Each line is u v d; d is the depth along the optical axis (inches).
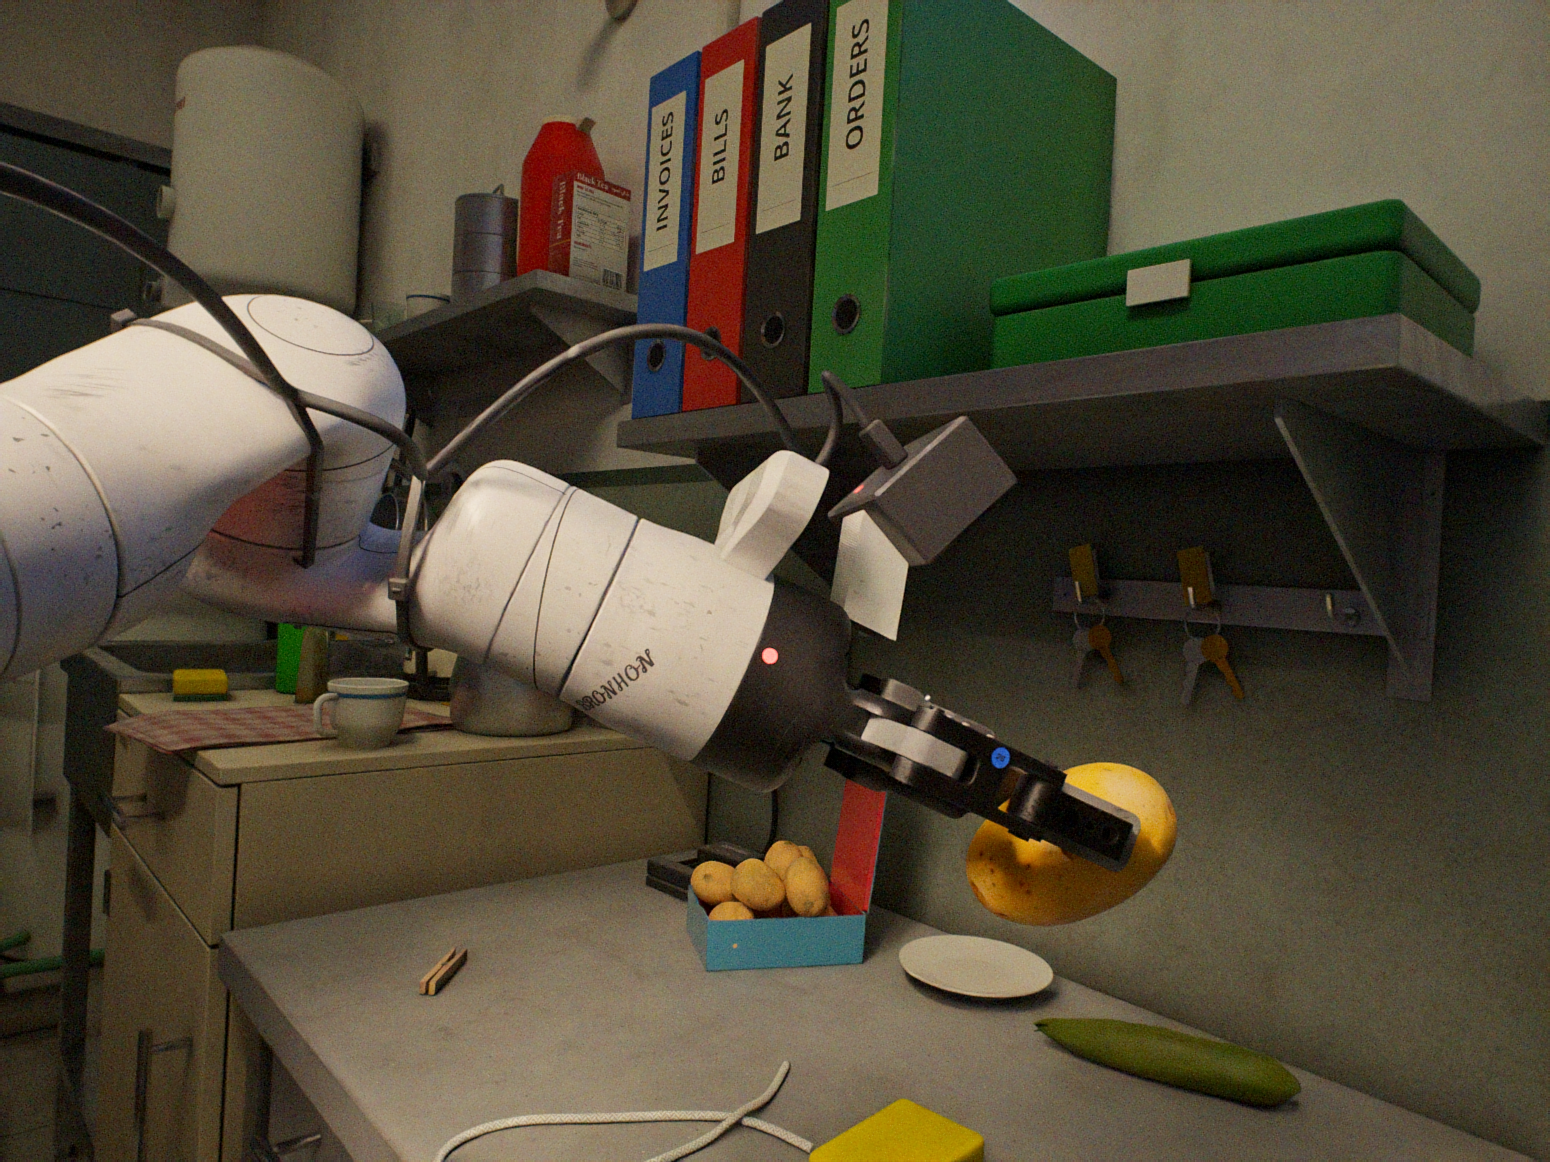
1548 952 25.28
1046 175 32.34
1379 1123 26.41
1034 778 12.92
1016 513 37.65
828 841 44.41
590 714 13.70
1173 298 24.10
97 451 9.60
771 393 30.96
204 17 116.93
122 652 69.11
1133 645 33.95
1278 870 30.19
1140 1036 28.08
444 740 43.61
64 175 107.10
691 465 52.99
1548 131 25.91
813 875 34.73
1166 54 33.85
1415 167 28.16
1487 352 26.73
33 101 106.77
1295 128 30.62
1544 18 26.06
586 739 45.89
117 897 49.38
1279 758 30.29
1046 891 14.48
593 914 38.83
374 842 39.61
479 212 60.16
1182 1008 32.23
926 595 40.75
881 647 42.48
